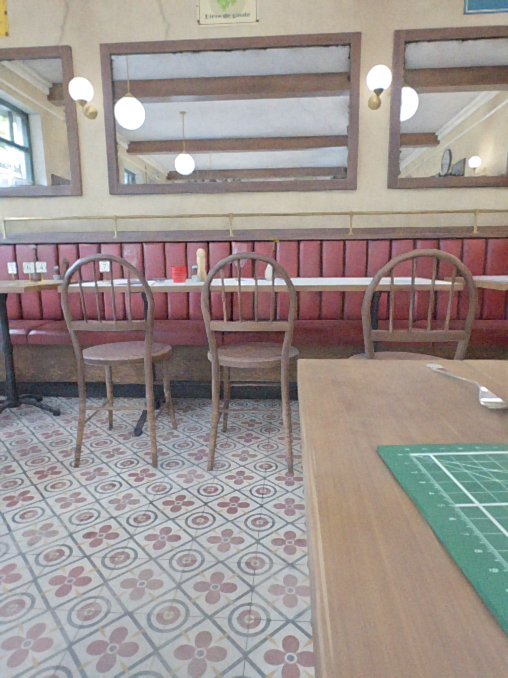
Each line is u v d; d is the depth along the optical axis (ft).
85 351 6.483
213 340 5.808
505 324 8.760
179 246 9.768
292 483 5.600
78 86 9.100
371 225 9.801
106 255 5.565
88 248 9.918
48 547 4.390
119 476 5.827
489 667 0.383
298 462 6.179
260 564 4.114
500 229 9.553
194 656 3.164
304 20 9.174
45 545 4.421
